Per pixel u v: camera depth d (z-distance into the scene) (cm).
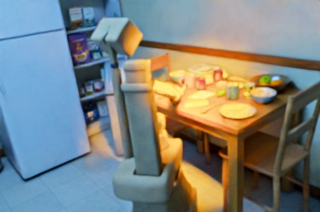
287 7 179.6
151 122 136.8
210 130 170.2
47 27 236.3
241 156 160.5
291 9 178.1
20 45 227.3
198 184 231.8
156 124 141.3
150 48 296.5
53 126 259.1
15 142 242.4
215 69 228.0
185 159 266.1
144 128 138.8
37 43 234.5
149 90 130.1
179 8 248.7
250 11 199.4
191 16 241.3
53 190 243.6
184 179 180.2
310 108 188.5
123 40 134.2
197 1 231.6
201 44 242.5
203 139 268.4
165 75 291.7
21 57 229.7
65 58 251.2
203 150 272.3
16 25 222.3
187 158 267.3
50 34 239.0
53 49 243.3
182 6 245.4
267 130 219.2
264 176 232.6
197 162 259.8
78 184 247.7
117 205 218.9
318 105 163.1
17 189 249.9
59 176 261.4
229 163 163.8
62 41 246.3
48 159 263.6
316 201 202.0
